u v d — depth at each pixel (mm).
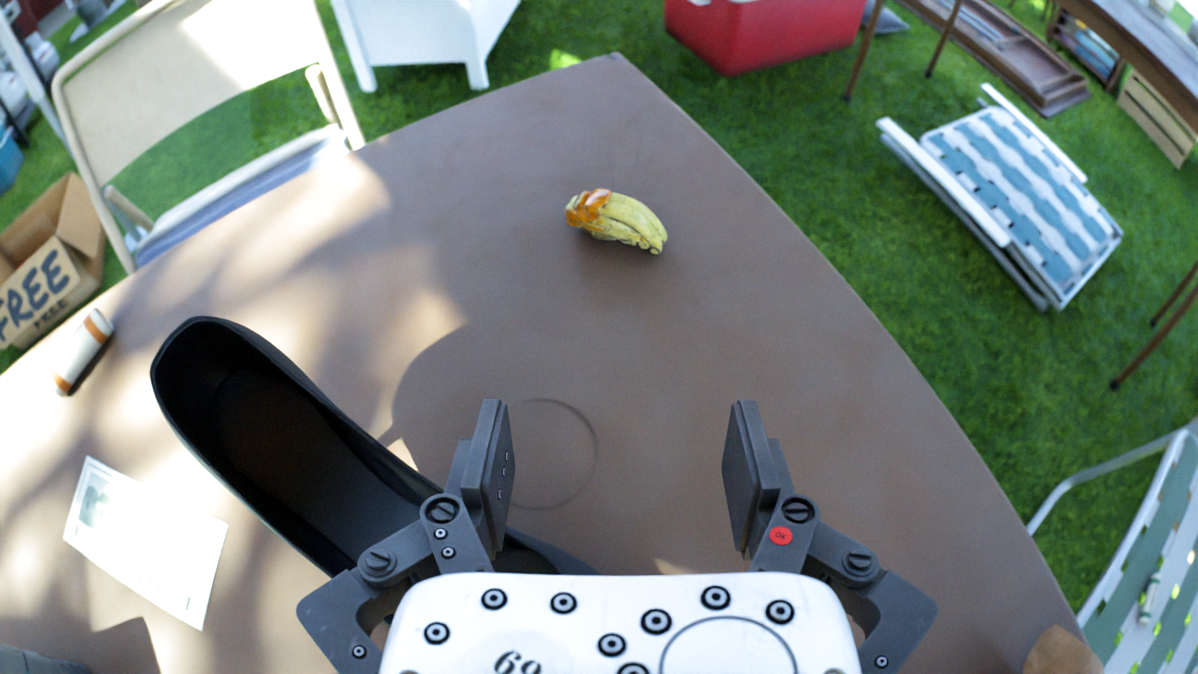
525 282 340
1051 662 185
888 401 291
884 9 1702
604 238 350
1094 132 1479
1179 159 1408
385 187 389
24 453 286
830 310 322
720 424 290
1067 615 213
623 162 389
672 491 274
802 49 1587
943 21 1744
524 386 306
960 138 1302
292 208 387
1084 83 1588
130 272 714
